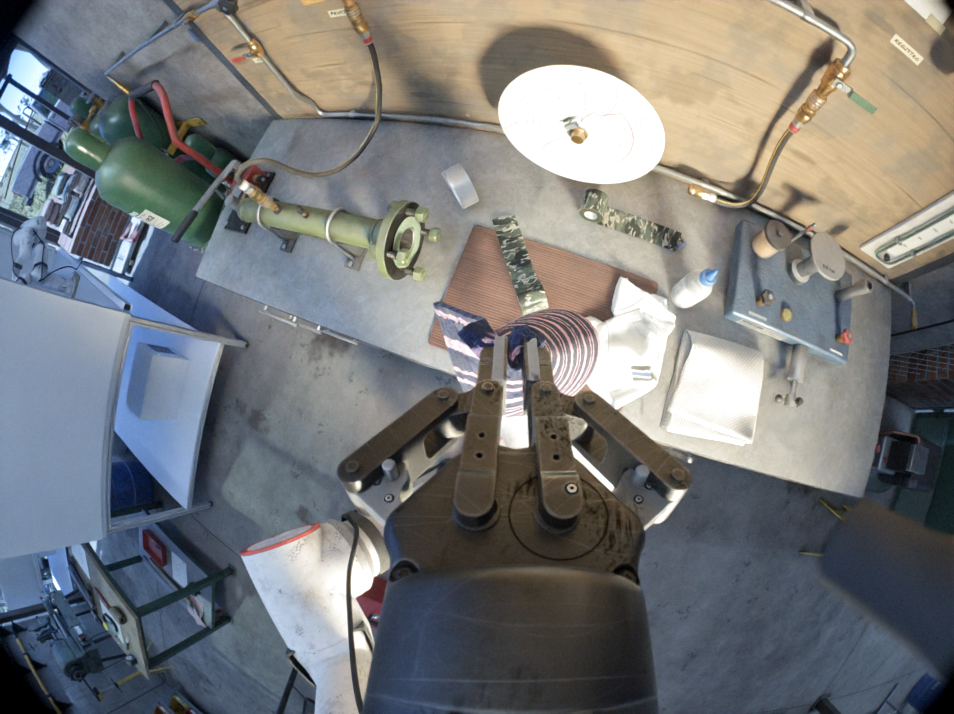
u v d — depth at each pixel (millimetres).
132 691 1120
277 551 316
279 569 309
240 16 441
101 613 821
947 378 687
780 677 1045
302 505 1584
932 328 568
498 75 571
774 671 1067
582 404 140
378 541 422
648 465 114
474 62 550
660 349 629
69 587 1626
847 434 548
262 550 310
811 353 566
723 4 262
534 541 94
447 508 104
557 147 563
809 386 583
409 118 758
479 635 54
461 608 59
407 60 577
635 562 87
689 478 107
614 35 399
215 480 1680
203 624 1349
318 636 294
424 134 787
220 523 1640
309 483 1594
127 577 1726
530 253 702
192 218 666
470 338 181
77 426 767
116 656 1241
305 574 322
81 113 614
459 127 776
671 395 626
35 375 562
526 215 719
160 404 1390
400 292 733
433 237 661
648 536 1352
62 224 2309
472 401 143
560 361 267
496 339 181
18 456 468
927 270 409
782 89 337
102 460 898
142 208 708
